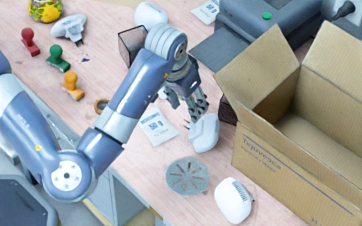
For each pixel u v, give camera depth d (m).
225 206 1.491
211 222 1.509
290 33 1.746
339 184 1.291
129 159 1.608
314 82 1.575
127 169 1.591
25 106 1.222
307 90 1.613
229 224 1.507
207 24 1.887
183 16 1.914
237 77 1.469
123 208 2.185
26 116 1.213
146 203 1.554
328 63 1.527
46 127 1.223
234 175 1.588
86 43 1.839
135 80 1.224
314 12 1.759
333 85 1.534
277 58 1.532
